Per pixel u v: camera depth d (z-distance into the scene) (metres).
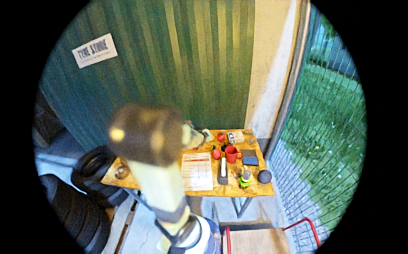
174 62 0.886
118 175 0.765
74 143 2.481
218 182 0.683
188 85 1.008
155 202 0.242
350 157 1.276
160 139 0.142
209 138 0.703
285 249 0.707
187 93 1.054
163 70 0.942
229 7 0.634
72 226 0.612
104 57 0.875
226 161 0.763
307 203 1.087
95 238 0.771
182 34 0.768
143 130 0.143
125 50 0.842
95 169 1.366
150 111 0.159
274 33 0.750
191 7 0.648
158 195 0.220
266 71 0.934
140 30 0.749
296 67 0.802
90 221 0.787
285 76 0.935
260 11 0.675
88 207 0.843
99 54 0.858
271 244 0.762
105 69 0.953
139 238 1.024
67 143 2.517
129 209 1.150
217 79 0.946
